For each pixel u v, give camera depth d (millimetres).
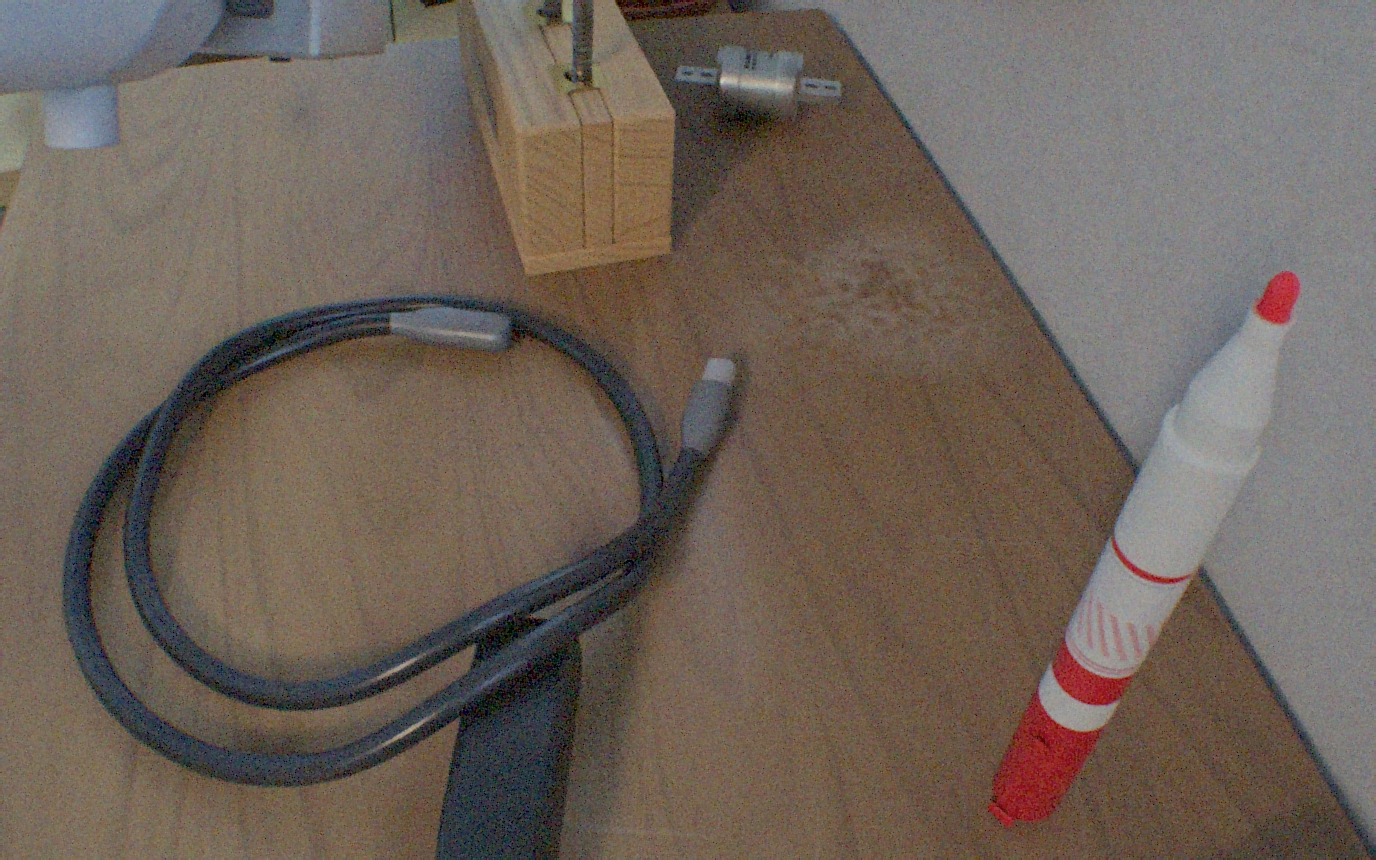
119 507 323
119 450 327
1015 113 413
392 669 264
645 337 384
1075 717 238
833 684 297
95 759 269
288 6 294
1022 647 307
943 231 433
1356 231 262
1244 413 176
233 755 263
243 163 442
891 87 517
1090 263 380
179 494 328
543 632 264
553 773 250
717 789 275
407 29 642
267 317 381
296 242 410
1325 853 268
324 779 256
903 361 382
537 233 390
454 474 339
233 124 461
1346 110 259
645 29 530
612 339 382
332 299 389
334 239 412
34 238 405
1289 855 267
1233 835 271
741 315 394
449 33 640
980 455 355
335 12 305
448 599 308
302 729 279
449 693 254
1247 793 279
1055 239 400
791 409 364
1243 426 177
